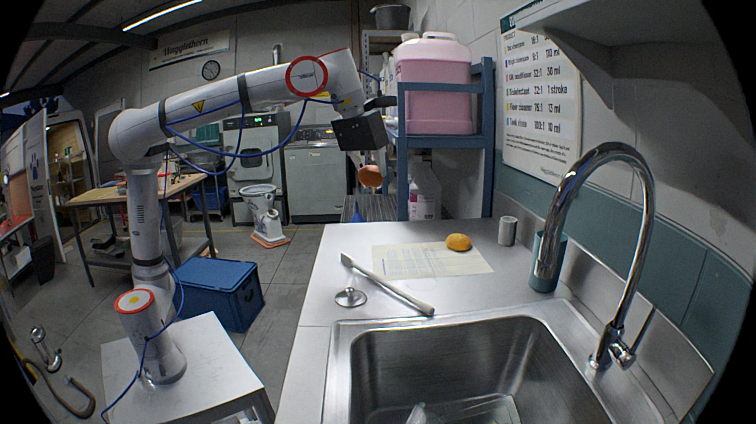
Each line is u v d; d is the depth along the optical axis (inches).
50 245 76.88
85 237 126.38
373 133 27.70
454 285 27.71
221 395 22.35
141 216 23.89
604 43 16.12
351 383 17.34
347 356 19.28
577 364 15.68
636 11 8.45
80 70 131.64
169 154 149.06
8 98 58.63
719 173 7.78
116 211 160.15
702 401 4.60
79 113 133.45
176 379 22.78
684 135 10.84
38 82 96.20
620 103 17.17
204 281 70.60
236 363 26.85
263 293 89.69
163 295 25.88
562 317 20.93
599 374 14.11
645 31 10.33
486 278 28.46
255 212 125.52
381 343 22.26
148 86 148.79
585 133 22.56
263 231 125.31
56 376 32.73
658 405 8.92
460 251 34.46
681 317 10.56
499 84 40.01
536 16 15.53
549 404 17.43
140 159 22.34
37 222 85.16
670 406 7.97
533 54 28.72
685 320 10.12
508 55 34.85
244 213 144.29
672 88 11.03
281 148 140.46
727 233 7.04
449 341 22.49
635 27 10.56
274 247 122.46
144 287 24.35
